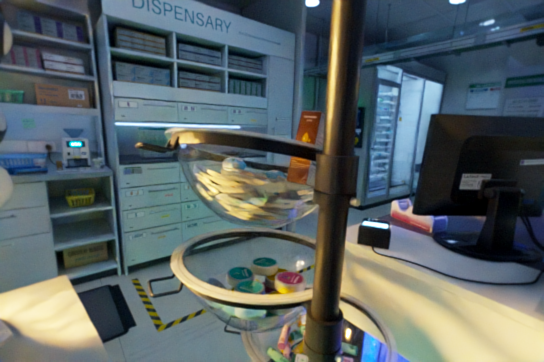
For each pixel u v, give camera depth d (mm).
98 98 2320
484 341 518
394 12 3740
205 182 502
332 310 362
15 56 2004
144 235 2378
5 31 562
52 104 2172
